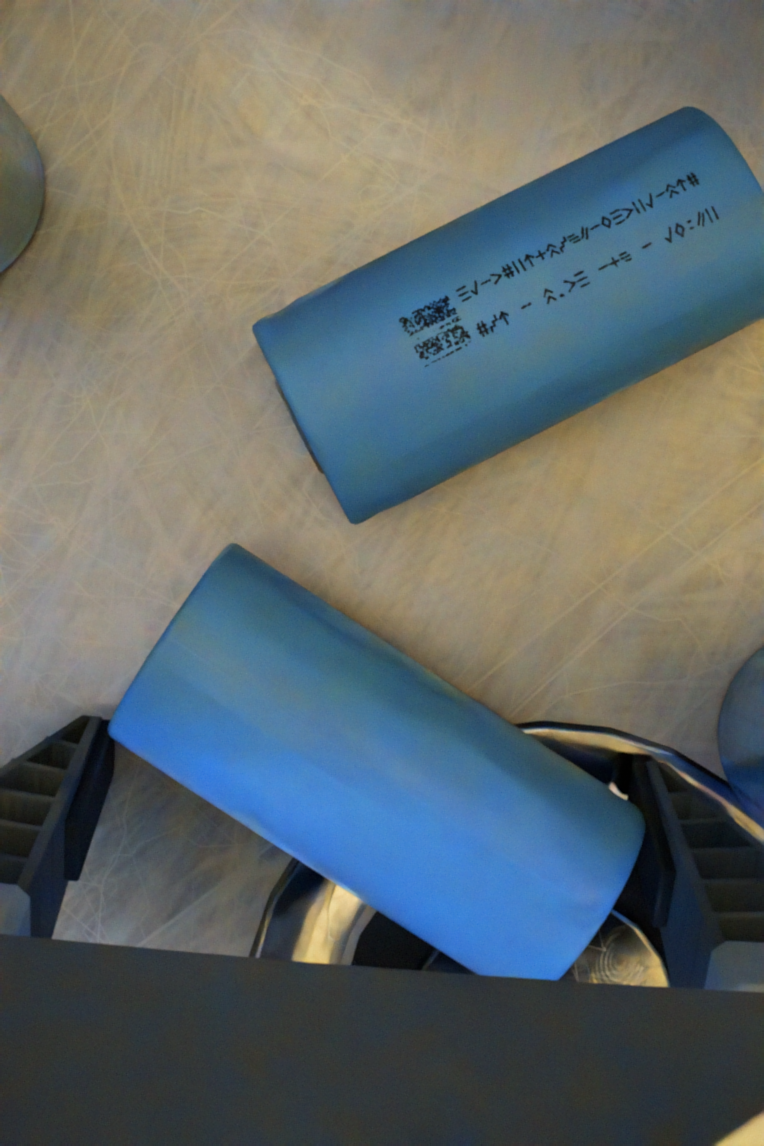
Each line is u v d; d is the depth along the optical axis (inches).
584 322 9.18
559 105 10.37
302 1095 6.20
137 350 10.33
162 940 10.40
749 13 10.40
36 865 8.11
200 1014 6.61
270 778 9.08
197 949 10.40
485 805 9.10
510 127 10.37
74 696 10.36
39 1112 5.94
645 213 9.15
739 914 8.29
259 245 10.34
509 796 9.16
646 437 10.42
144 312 10.33
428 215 10.36
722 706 10.38
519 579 10.42
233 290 10.34
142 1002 6.65
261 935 10.36
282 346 9.23
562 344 9.20
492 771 9.19
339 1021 6.66
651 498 10.43
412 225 10.36
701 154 9.21
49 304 10.31
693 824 9.32
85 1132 5.87
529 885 9.07
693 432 10.43
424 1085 6.33
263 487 10.36
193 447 10.35
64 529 10.34
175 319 10.33
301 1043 6.50
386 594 10.40
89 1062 6.25
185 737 9.10
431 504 10.39
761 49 10.40
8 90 10.28
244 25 10.31
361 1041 6.55
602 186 9.25
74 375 10.32
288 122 10.33
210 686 9.01
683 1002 6.99
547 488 10.41
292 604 9.32
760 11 10.40
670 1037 6.75
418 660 10.41
